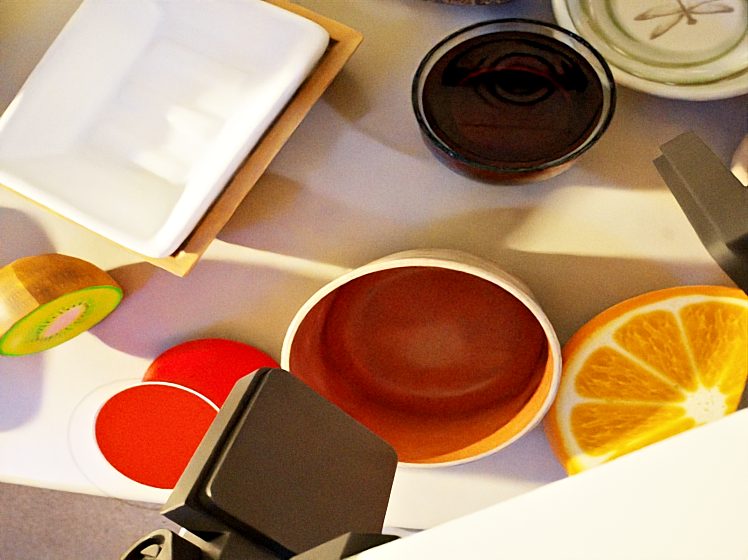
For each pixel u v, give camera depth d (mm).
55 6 325
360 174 317
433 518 330
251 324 330
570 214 308
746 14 281
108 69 295
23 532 1374
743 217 72
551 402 238
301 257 324
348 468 127
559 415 252
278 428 122
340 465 126
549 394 237
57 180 292
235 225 326
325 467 123
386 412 304
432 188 314
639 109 300
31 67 329
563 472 320
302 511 112
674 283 306
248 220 325
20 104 281
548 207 309
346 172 317
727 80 278
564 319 313
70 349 342
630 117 300
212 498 102
